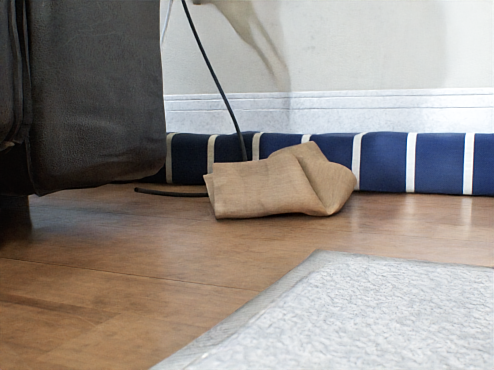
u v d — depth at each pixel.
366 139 0.755
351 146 0.762
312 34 0.892
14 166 0.470
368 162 0.752
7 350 0.257
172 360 0.222
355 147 0.760
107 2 0.513
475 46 0.797
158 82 0.600
